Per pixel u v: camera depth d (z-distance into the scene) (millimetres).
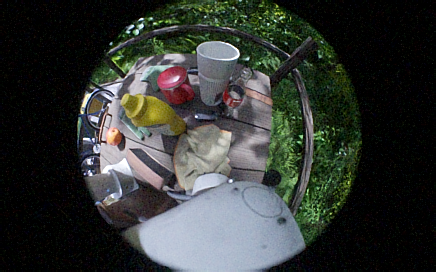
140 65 249
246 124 287
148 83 249
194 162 212
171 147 240
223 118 277
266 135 295
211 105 271
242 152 273
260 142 287
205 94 213
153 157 225
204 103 271
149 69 241
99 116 528
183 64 283
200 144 240
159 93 253
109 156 176
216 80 153
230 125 278
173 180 227
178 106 261
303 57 151
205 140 220
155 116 109
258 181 269
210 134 223
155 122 112
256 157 278
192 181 213
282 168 1113
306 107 212
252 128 289
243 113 291
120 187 121
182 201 221
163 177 171
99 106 512
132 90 232
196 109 268
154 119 108
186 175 212
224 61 105
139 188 195
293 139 1219
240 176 262
